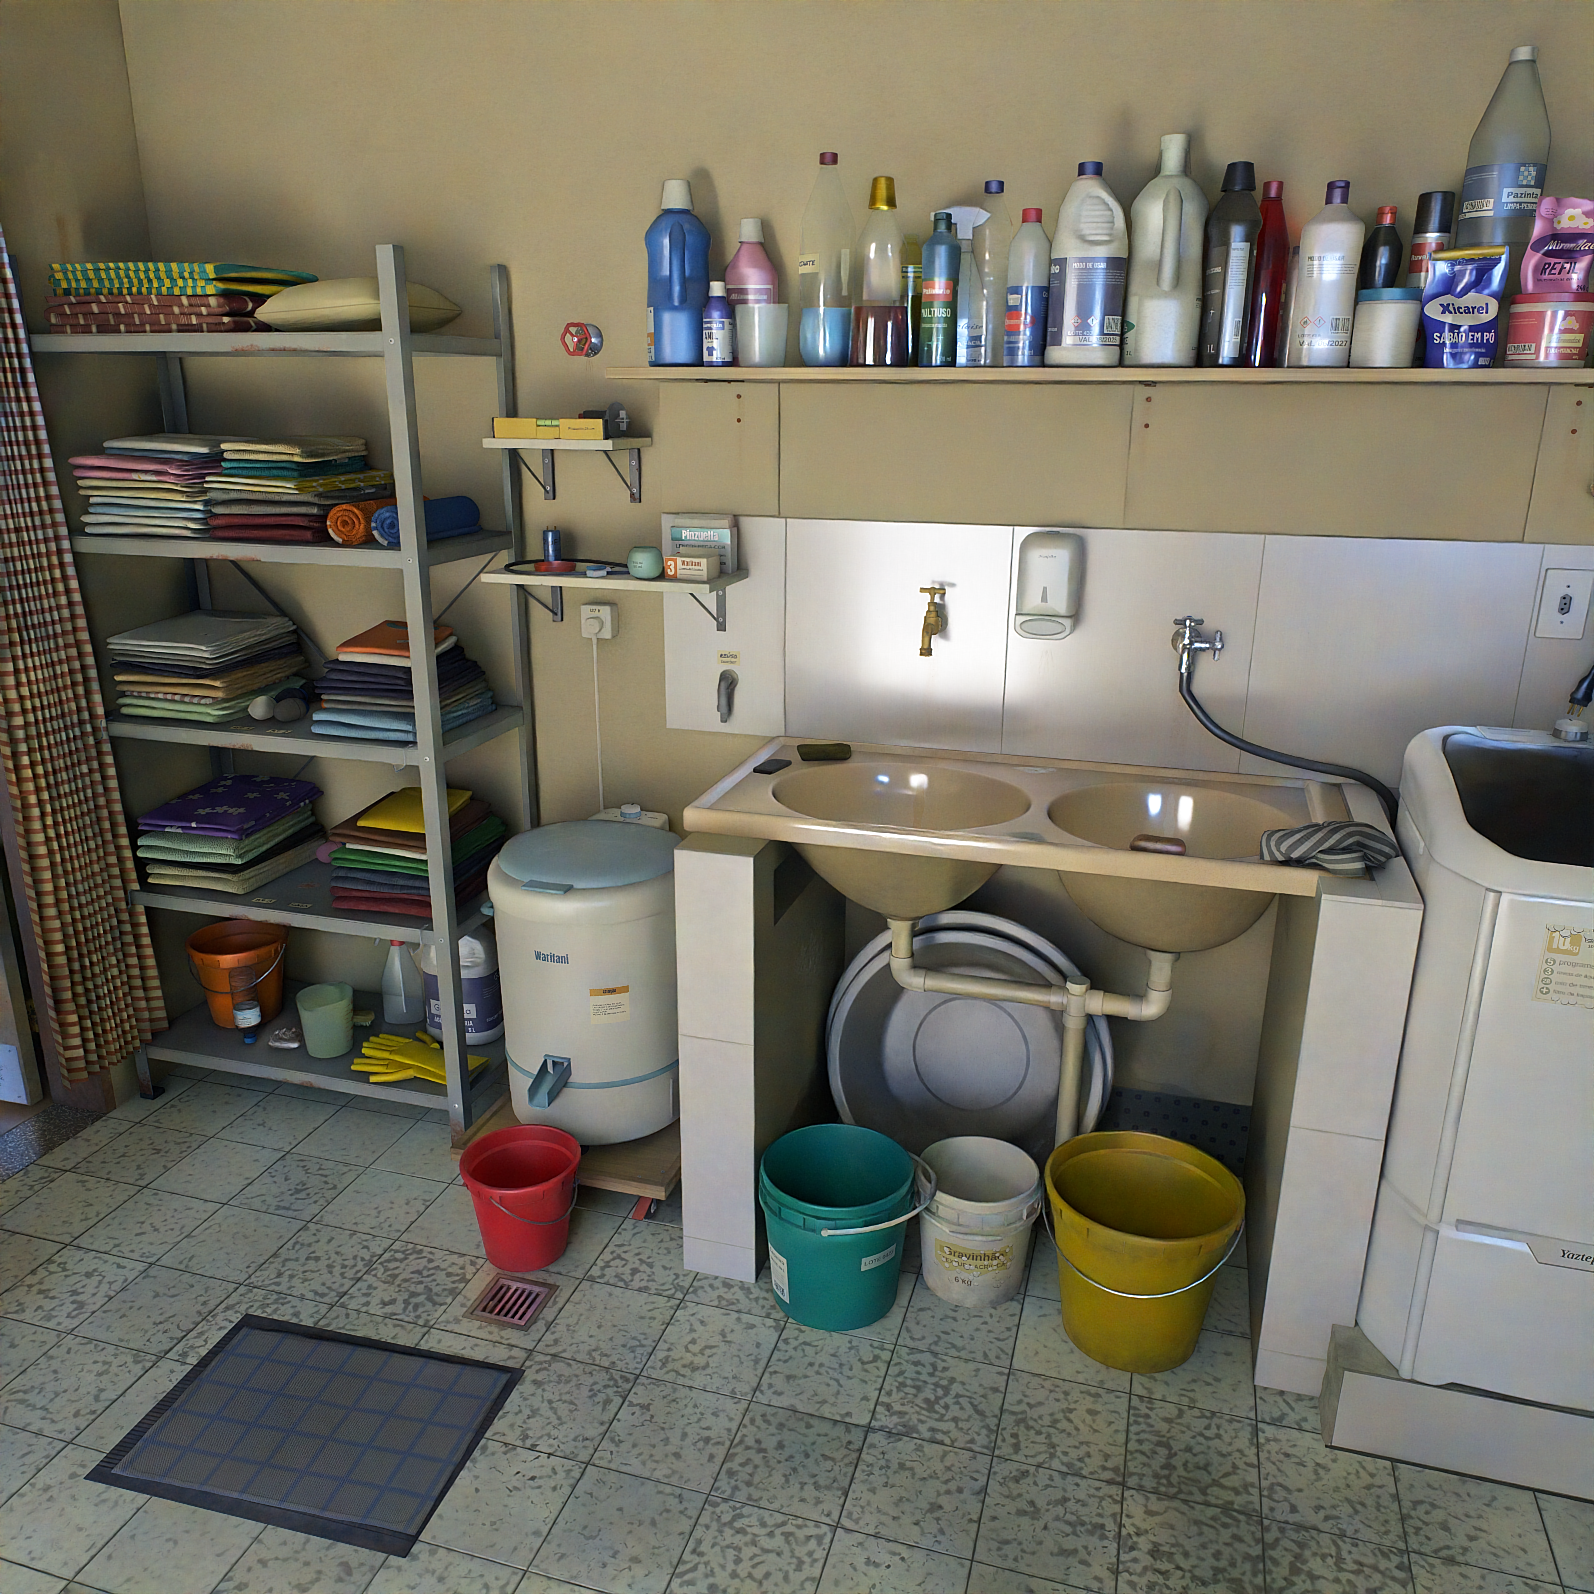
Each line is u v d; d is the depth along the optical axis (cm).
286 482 245.5
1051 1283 239.4
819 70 233.5
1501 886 171.1
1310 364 205.8
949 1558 182.6
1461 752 198.2
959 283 229.0
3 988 285.0
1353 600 232.9
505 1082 307.5
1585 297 191.7
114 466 254.4
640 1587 177.8
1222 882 200.3
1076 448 239.0
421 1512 188.7
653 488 265.6
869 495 252.5
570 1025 250.2
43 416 259.9
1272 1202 213.2
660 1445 201.8
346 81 259.1
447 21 249.9
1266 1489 194.5
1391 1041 191.4
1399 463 224.6
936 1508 190.7
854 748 266.3
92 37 262.5
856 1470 197.4
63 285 248.9
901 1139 270.4
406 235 264.7
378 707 259.1
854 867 225.1
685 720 277.5
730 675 270.4
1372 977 189.5
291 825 297.2
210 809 285.3
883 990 270.3
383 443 280.0
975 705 258.4
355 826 269.7
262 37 261.3
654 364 237.1
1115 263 210.0
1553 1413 190.2
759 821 219.9
